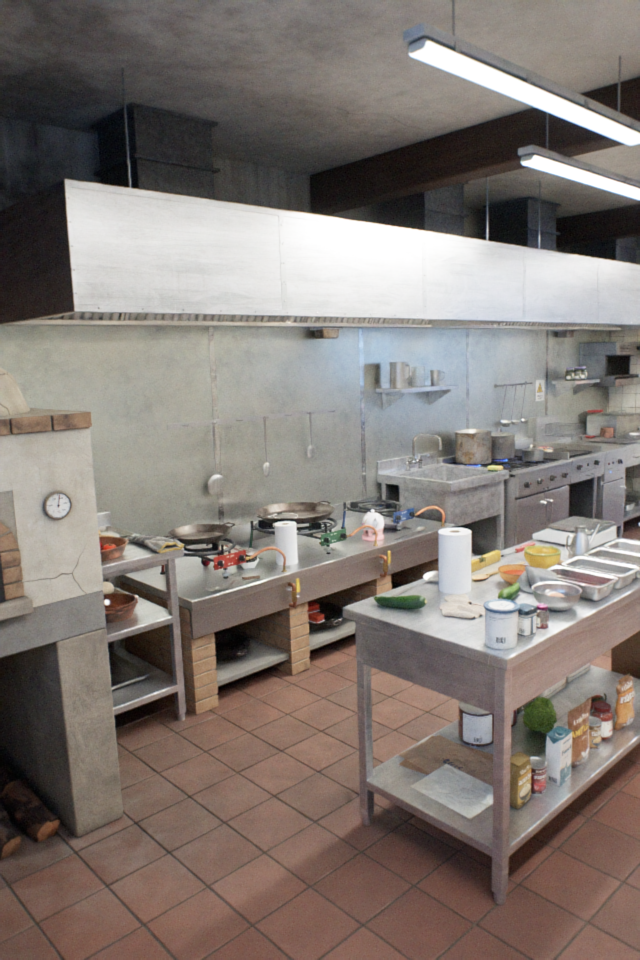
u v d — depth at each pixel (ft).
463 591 9.091
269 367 15.597
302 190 15.737
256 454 15.583
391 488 18.683
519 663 7.264
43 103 10.911
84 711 8.951
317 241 12.060
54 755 9.207
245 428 15.315
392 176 14.140
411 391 17.587
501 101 11.529
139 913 7.768
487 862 8.392
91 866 8.535
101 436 13.112
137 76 10.039
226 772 10.464
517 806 8.290
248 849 8.769
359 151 14.128
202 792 9.988
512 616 7.274
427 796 8.627
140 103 11.093
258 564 13.833
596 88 11.040
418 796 8.634
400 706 12.292
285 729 11.650
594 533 10.534
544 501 18.875
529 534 18.695
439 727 11.544
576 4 8.314
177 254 10.295
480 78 7.770
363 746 8.956
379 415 18.111
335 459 17.211
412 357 18.760
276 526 13.672
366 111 11.829
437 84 10.728
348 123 12.411
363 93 11.011
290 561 13.717
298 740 11.295
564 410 24.349
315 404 16.610
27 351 12.060
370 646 8.623
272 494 15.994
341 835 8.979
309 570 13.524
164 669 12.809
